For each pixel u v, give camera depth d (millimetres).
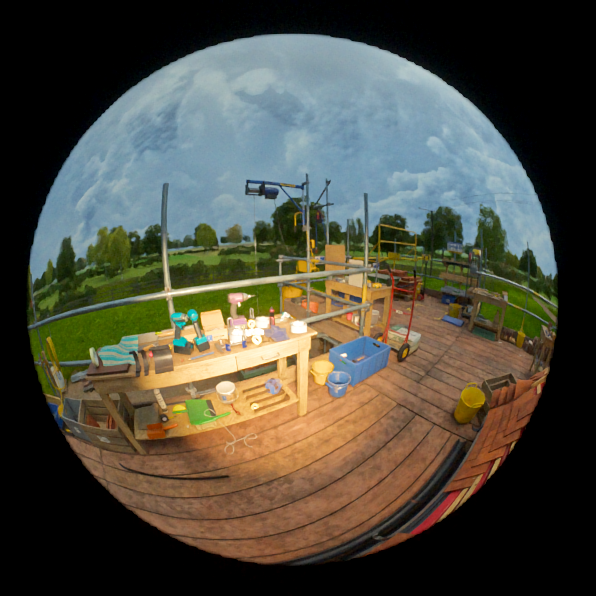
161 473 778
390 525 338
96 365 710
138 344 1125
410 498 566
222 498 738
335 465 1068
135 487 437
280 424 1502
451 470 613
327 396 1834
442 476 605
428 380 1843
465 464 399
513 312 9309
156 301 14540
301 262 3671
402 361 2299
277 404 1465
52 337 5026
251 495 810
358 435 1343
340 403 1723
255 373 4527
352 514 600
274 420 1544
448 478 549
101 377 687
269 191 2837
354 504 692
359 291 2726
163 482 694
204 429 1148
